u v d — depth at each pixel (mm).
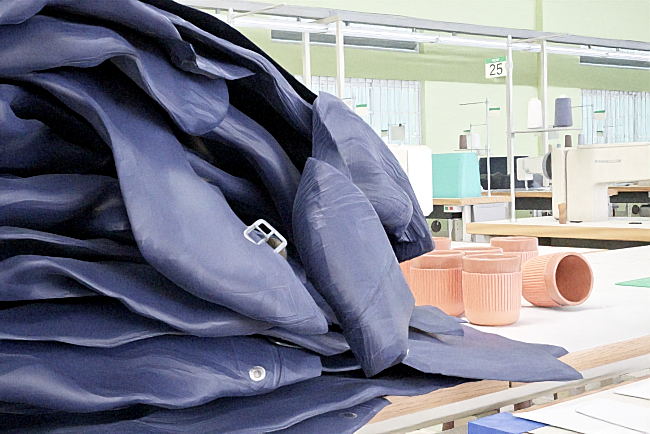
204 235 729
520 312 1363
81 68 810
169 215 713
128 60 752
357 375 954
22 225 765
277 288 720
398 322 819
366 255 820
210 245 724
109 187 782
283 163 908
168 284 758
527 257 1541
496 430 760
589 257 2127
